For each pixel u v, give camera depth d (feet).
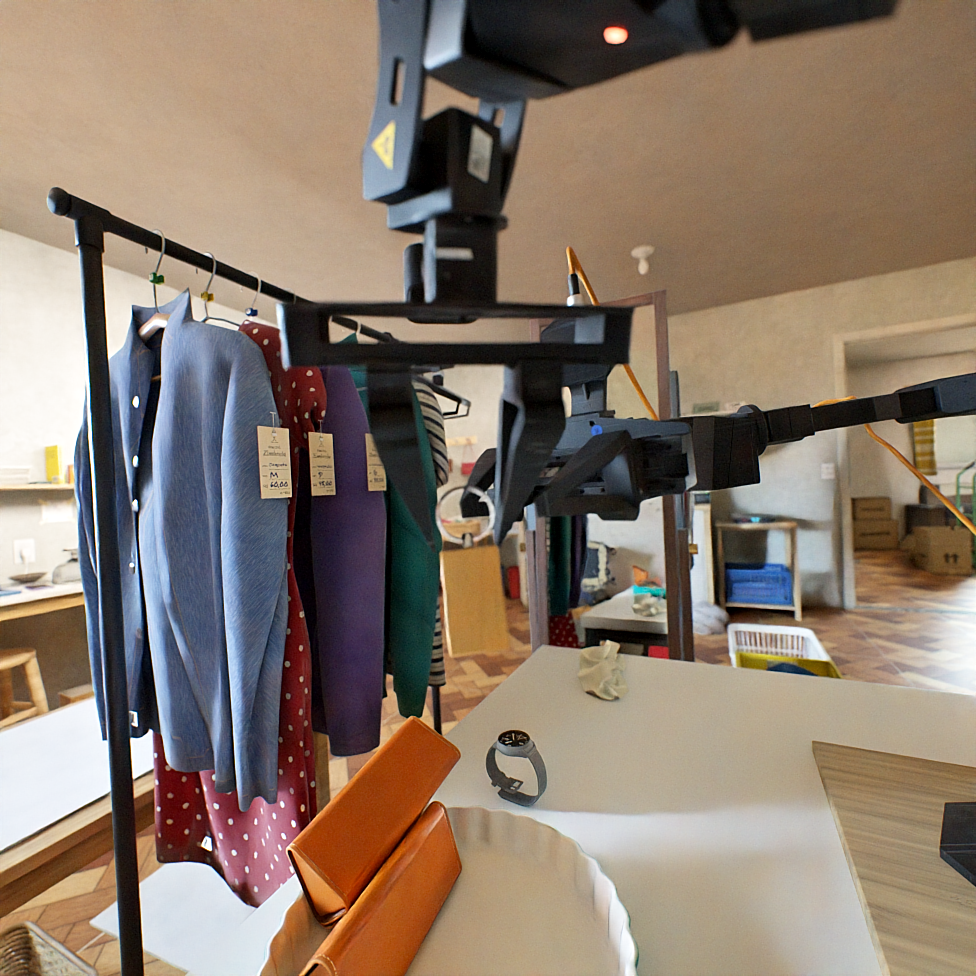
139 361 2.381
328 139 6.322
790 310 12.560
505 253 9.656
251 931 1.362
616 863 1.537
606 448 0.853
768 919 1.317
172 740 2.291
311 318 0.604
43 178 6.783
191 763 2.289
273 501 1.976
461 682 8.814
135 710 2.529
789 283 11.942
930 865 1.400
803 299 12.427
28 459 8.122
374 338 3.866
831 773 1.848
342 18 4.727
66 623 8.499
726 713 2.469
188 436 2.180
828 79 5.770
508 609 13.885
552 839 1.499
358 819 1.364
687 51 0.446
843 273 11.503
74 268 8.835
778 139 6.763
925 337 17.648
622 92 5.804
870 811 1.633
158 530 2.201
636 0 0.385
